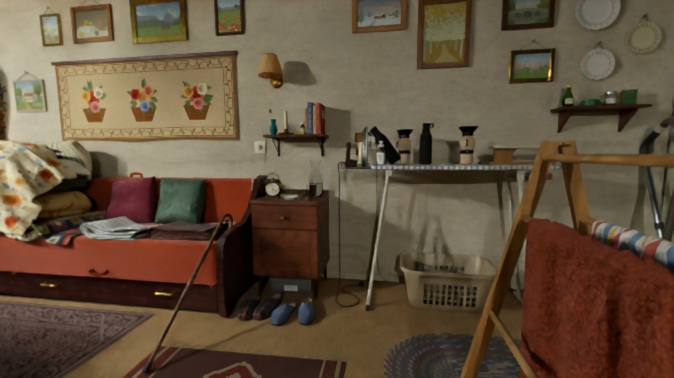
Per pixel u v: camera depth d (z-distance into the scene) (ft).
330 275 7.642
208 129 7.701
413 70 6.815
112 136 8.195
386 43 6.840
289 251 6.362
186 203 7.075
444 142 6.886
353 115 7.138
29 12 8.187
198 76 7.608
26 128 8.627
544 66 6.373
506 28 6.383
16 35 8.332
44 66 8.304
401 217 7.233
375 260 6.020
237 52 7.406
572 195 2.240
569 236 1.649
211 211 7.422
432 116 6.863
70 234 6.122
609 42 6.162
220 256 5.583
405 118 6.960
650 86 6.137
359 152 6.205
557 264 1.771
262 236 6.425
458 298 5.884
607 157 1.556
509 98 6.571
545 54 6.345
